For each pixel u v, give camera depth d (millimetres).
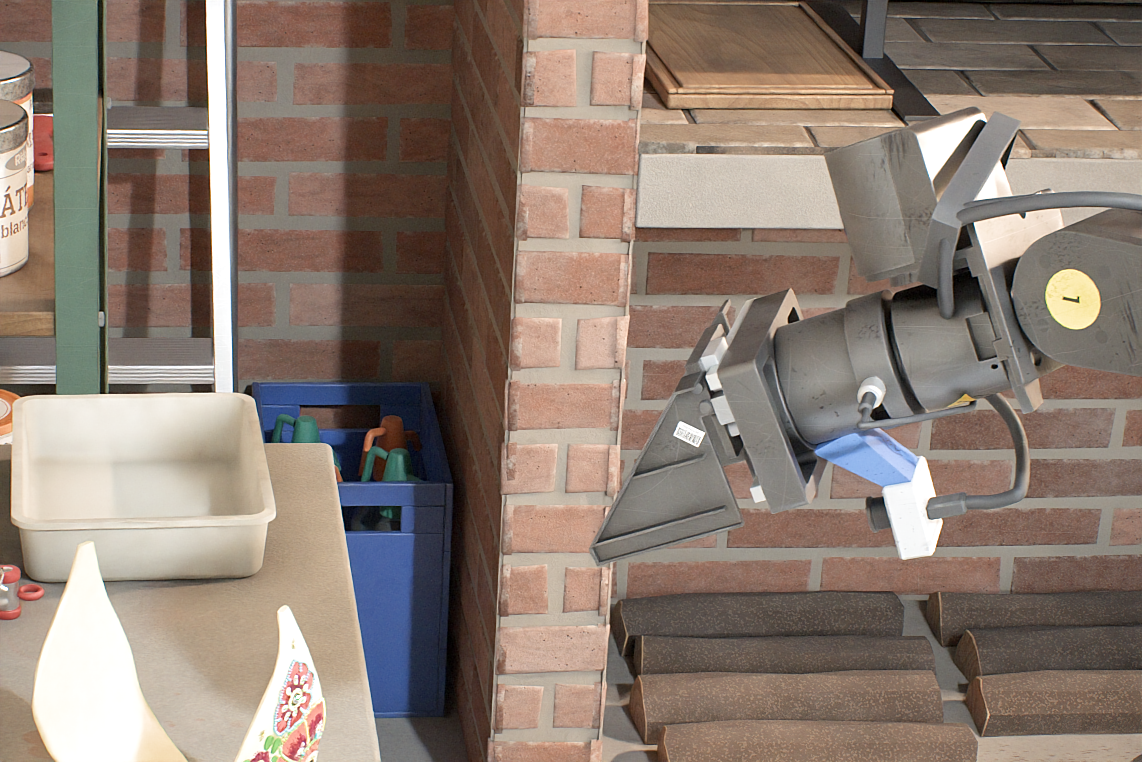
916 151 1261
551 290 2936
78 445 1937
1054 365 1273
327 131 3522
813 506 3748
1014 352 1253
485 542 3178
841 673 3482
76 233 2156
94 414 1933
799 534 3756
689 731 3330
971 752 3349
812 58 3145
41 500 1874
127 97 3474
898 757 3337
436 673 3422
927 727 3362
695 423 1301
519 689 3097
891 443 1338
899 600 3692
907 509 1321
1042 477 3774
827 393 1300
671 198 2917
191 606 1748
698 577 3761
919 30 3393
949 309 1274
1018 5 3525
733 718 3415
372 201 3562
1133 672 3526
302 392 3604
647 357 3641
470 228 3327
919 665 3562
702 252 3600
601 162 2894
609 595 3073
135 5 3435
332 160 3537
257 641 1709
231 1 3304
